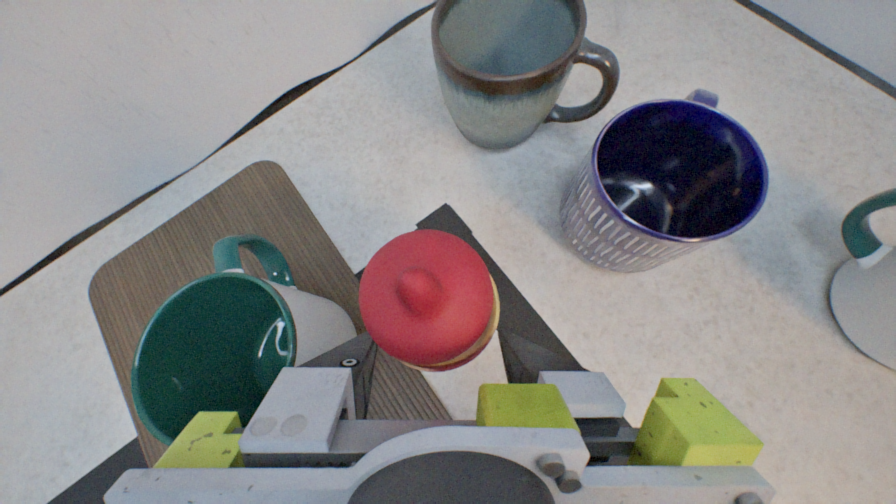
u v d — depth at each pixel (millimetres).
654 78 279
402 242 115
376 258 115
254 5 248
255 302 210
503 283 243
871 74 1094
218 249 178
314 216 273
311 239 267
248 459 83
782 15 281
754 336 215
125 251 283
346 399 101
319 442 81
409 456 71
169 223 286
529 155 271
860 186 235
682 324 222
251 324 224
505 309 237
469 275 108
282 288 171
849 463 191
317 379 101
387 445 75
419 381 227
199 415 100
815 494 189
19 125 215
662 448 89
